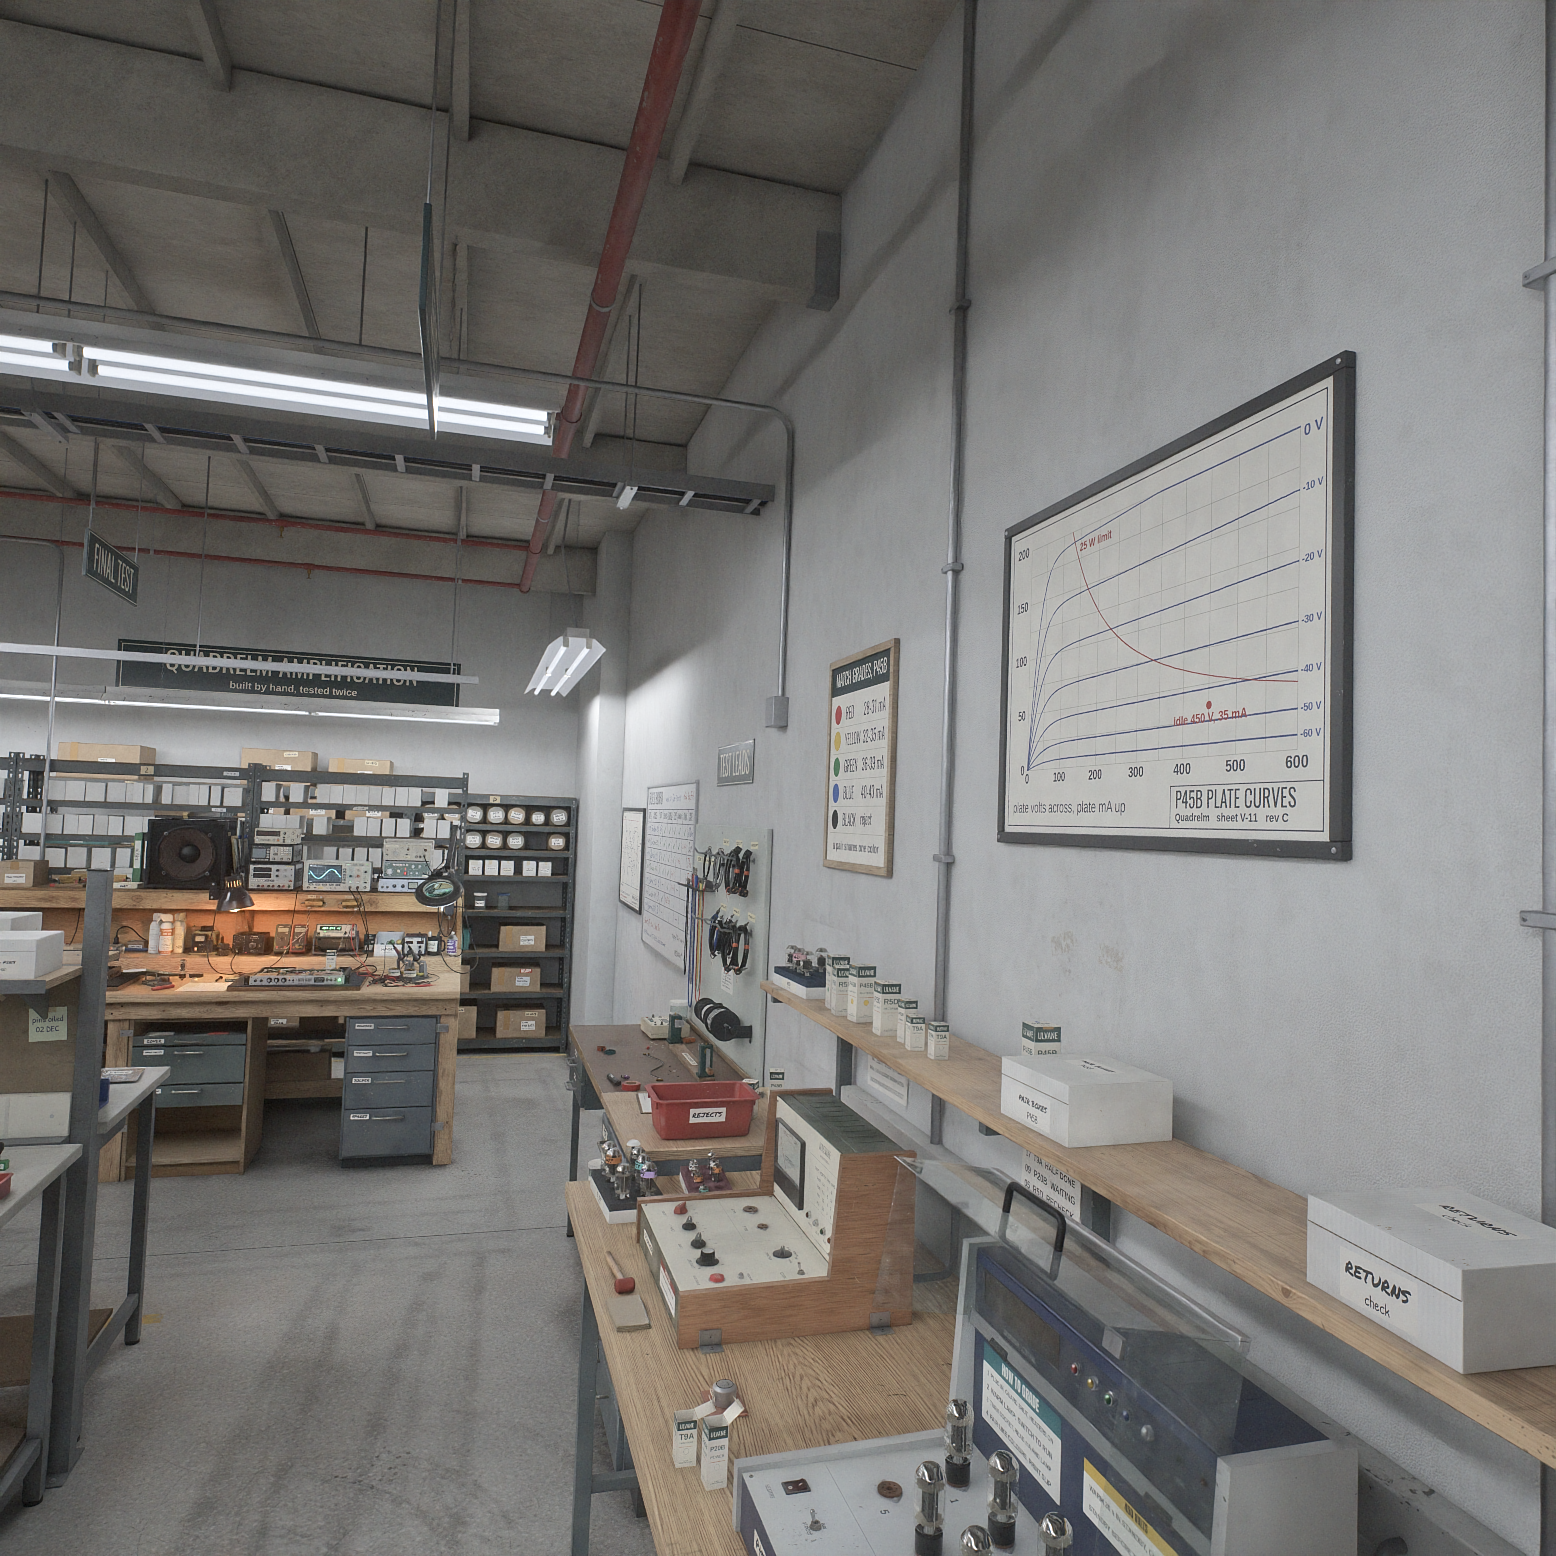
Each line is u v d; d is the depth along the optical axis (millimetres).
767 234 3292
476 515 7235
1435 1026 1191
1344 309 1368
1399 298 1286
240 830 6395
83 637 7809
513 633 8677
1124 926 1756
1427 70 1263
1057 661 1974
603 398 4888
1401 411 1275
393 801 6612
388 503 7026
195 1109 5658
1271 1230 1179
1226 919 1523
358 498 6623
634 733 7024
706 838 4686
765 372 4189
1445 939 1184
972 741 2317
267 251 3867
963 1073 1877
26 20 2755
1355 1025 1296
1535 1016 1081
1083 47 2014
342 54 2837
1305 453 1404
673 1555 1356
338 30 2750
